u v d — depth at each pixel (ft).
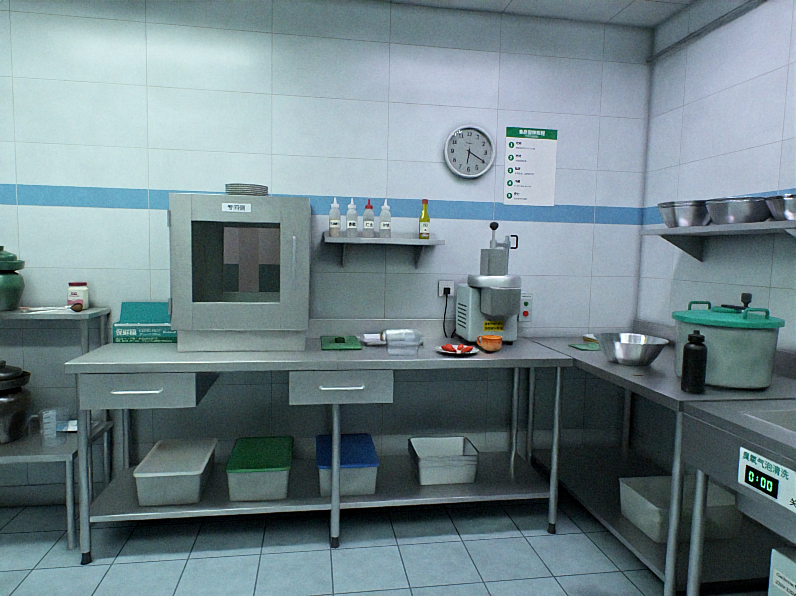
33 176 8.189
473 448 8.541
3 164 8.110
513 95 9.251
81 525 6.958
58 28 8.063
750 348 5.999
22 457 7.102
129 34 8.223
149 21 8.250
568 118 9.443
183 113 8.444
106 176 8.350
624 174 9.702
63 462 8.627
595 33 9.382
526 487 8.191
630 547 6.631
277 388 9.062
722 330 6.057
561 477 8.589
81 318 7.675
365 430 9.368
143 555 7.243
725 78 7.883
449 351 7.890
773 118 7.055
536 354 7.946
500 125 9.262
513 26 9.144
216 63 8.455
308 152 8.797
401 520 8.340
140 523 8.080
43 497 8.592
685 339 6.493
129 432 8.555
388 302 9.230
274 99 8.640
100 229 8.405
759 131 7.275
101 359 6.938
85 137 8.254
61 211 8.294
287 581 6.742
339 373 7.232
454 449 9.003
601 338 7.827
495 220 9.399
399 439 9.480
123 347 7.799
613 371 6.876
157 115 8.387
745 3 7.375
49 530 7.827
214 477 8.310
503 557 7.380
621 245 9.817
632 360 7.174
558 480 8.570
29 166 8.168
